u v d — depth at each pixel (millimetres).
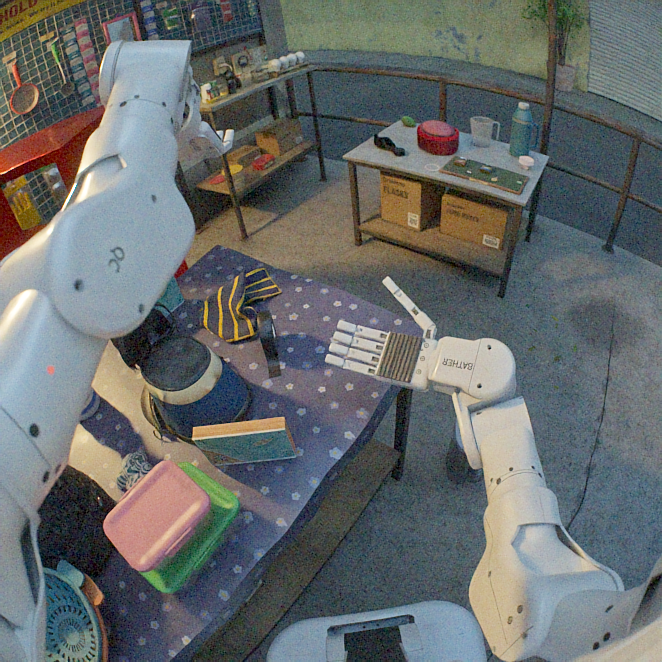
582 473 1304
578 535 1154
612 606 196
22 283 210
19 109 1246
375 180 2819
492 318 1858
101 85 326
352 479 1196
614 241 2168
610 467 1291
